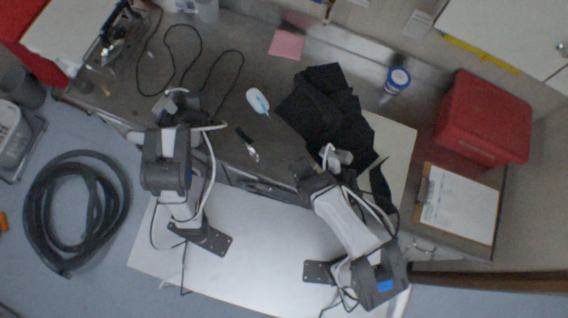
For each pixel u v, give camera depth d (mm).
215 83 1137
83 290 1692
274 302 905
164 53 1161
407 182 1079
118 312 1678
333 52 1215
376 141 1114
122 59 1138
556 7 456
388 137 1123
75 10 1238
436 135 1102
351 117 1120
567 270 742
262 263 936
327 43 1226
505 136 979
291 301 909
